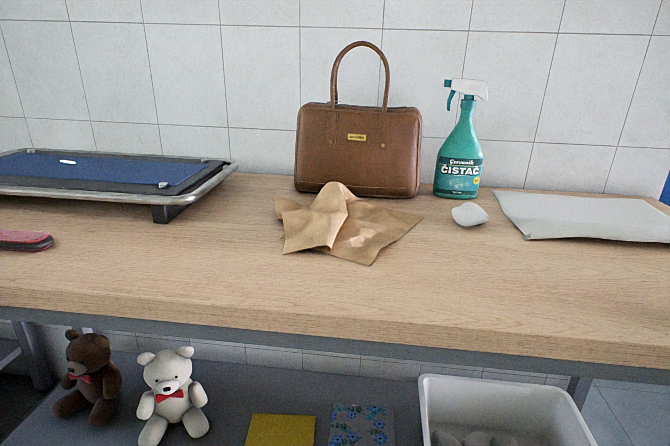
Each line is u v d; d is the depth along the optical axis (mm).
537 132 1002
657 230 733
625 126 974
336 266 639
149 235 726
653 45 902
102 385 1128
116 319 600
